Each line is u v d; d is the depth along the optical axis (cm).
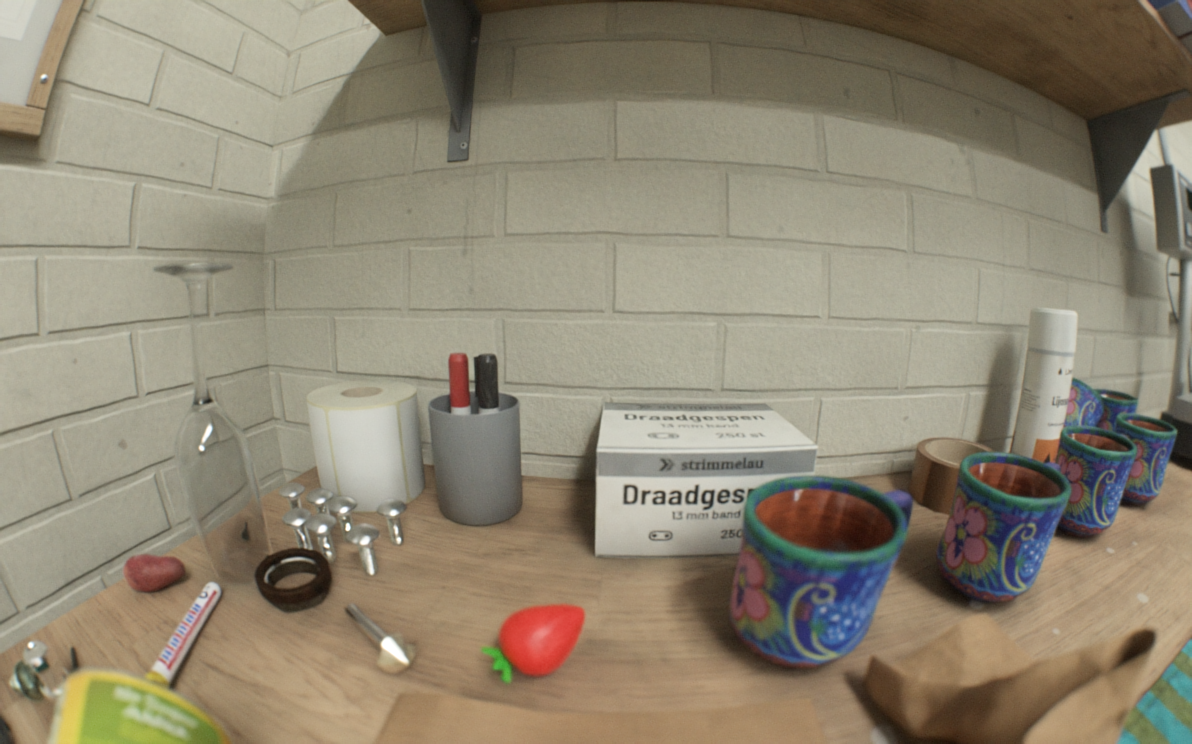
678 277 39.3
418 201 41.0
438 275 41.5
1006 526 15.0
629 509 27.8
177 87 24.9
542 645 16.3
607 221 39.4
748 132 37.0
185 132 27.9
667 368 40.2
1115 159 25.6
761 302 38.7
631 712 14.6
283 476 46.8
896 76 34.2
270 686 11.9
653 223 39.0
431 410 31.9
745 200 37.8
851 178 36.3
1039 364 28.5
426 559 26.5
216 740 5.5
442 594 22.9
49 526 11.6
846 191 36.6
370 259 42.2
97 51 13.3
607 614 22.1
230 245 37.8
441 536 29.8
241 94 34.6
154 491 25.4
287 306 44.0
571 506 36.2
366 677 14.8
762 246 38.1
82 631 7.2
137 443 24.3
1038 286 34.3
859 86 35.0
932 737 8.7
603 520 28.0
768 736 11.9
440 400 35.9
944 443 34.3
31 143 9.6
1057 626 10.8
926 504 30.0
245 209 39.6
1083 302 33.1
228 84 32.0
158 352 27.9
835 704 13.0
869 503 19.2
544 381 41.6
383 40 39.4
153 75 21.2
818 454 39.6
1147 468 14.8
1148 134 17.6
